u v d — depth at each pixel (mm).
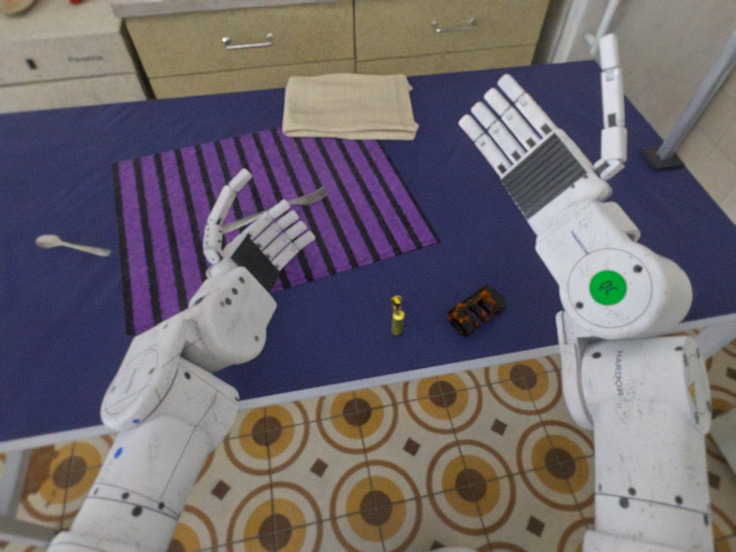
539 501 1218
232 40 1084
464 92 1067
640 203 869
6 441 593
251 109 1011
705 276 773
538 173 481
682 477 339
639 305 366
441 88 1074
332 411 1346
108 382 642
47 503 1189
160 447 407
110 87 1122
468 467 1264
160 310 707
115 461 399
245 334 502
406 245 793
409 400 1373
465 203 859
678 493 335
